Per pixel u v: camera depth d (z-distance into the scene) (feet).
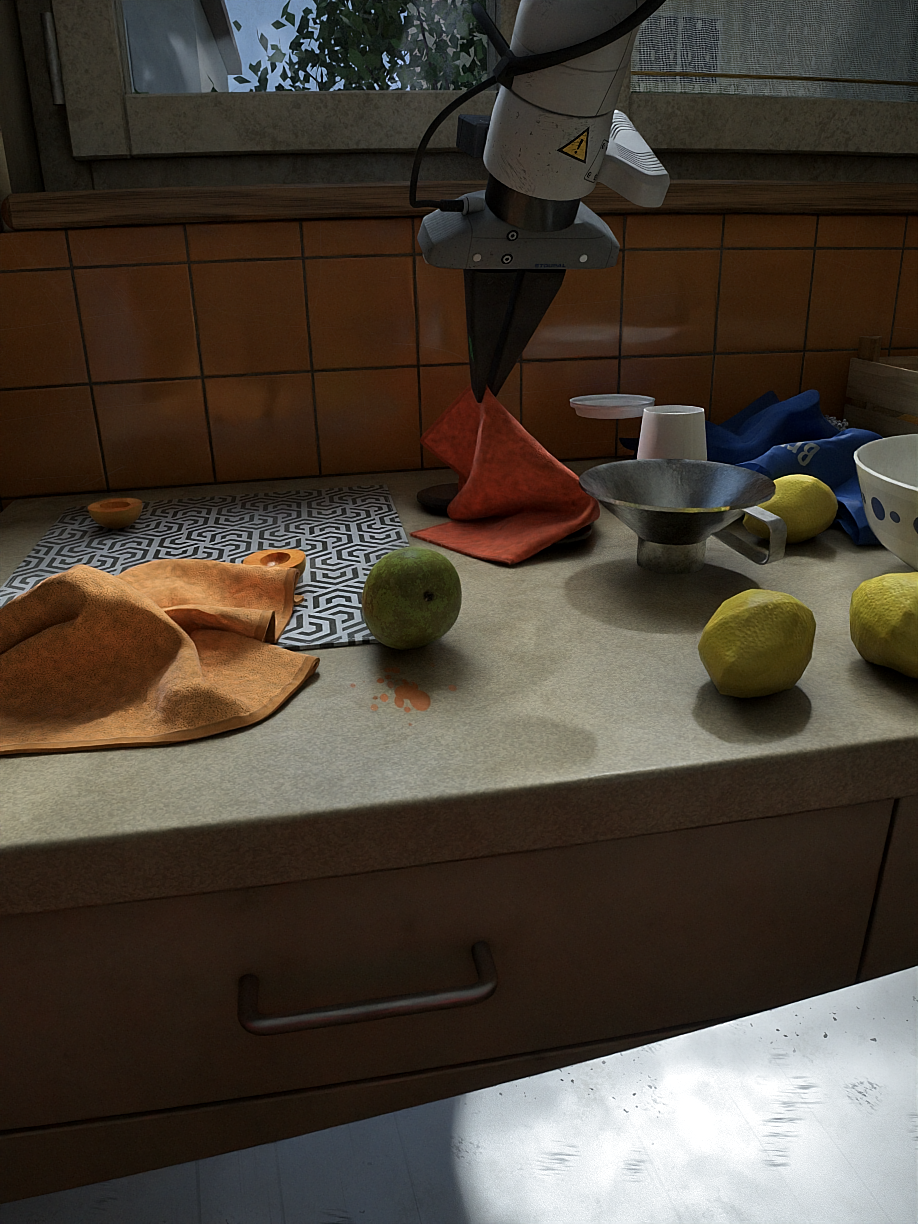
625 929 1.573
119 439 2.898
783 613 1.498
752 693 1.491
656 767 1.360
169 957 1.420
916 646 1.519
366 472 3.095
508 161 1.758
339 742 1.446
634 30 1.587
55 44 2.690
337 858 1.304
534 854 1.471
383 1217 0.909
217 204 2.628
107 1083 1.500
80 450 2.888
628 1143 0.982
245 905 1.407
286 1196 0.931
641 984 1.634
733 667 1.465
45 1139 1.526
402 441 3.070
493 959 1.544
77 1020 1.437
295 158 3.027
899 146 3.294
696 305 3.071
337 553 2.284
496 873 1.472
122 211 2.588
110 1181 0.946
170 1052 1.497
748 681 1.466
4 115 2.557
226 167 2.999
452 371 3.011
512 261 1.958
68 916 1.357
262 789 1.326
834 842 1.586
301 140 2.940
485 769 1.364
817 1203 0.907
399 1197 0.929
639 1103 1.029
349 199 2.688
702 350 3.137
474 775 1.350
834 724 1.462
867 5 3.136
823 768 1.407
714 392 3.205
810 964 1.699
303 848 1.287
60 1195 0.930
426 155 3.097
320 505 2.698
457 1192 0.933
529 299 2.087
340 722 1.506
